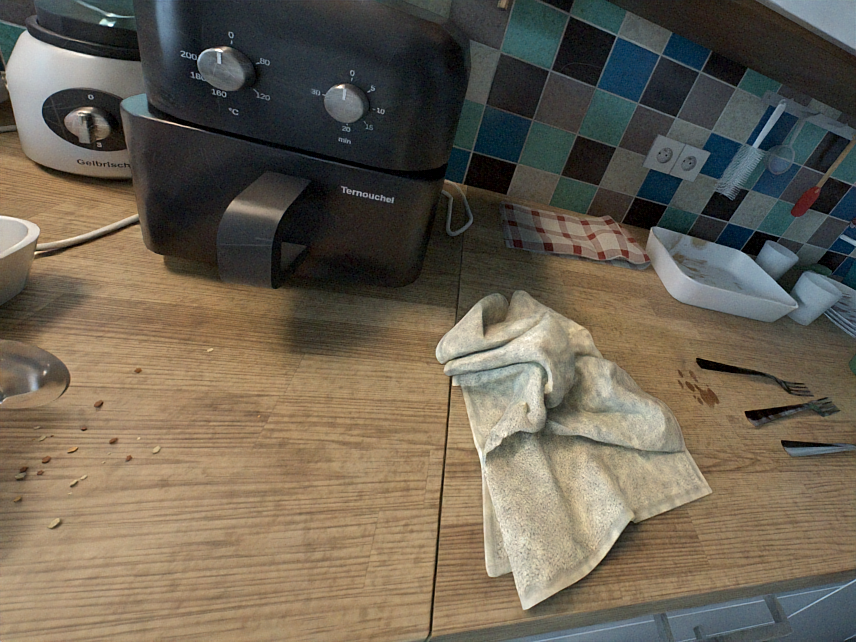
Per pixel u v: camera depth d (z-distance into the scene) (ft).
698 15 1.464
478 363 1.051
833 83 1.727
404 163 1.079
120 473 0.710
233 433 0.827
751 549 1.010
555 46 2.067
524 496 0.876
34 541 0.607
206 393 0.875
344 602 0.668
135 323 0.955
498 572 0.771
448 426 1.012
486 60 2.041
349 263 1.196
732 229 3.052
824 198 3.056
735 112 2.490
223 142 0.943
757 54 1.774
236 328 1.038
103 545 0.628
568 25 2.024
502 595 0.751
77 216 1.172
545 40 2.042
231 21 0.821
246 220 0.854
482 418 1.051
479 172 2.382
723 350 1.803
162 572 0.625
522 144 2.335
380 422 0.957
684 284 1.984
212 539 0.678
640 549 0.914
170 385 0.864
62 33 1.156
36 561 0.591
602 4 2.000
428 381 1.105
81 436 0.735
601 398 1.153
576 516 0.911
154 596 0.602
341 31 0.884
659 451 1.162
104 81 1.204
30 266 0.912
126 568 0.616
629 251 2.178
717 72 2.318
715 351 1.772
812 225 3.199
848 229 3.309
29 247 0.879
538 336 1.082
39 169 1.281
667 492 1.053
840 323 2.562
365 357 1.100
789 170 2.835
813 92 2.260
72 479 0.681
